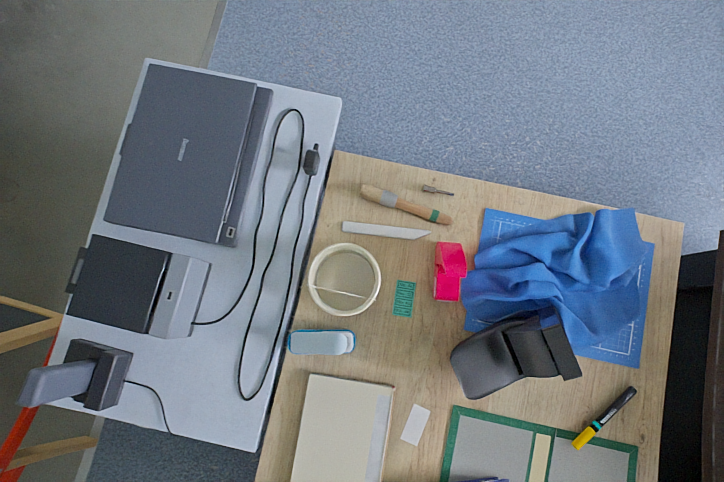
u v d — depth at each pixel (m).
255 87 0.831
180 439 1.487
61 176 1.621
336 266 0.786
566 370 0.636
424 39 1.701
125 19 1.714
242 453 1.481
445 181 0.833
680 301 0.940
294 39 1.701
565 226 0.805
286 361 0.784
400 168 0.837
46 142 1.640
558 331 0.637
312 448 0.746
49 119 1.653
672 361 0.925
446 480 0.752
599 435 0.766
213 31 1.703
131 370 0.782
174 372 0.782
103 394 0.719
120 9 1.720
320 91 1.670
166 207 0.797
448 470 0.755
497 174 1.622
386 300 0.800
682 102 1.664
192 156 0.811
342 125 1.650
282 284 0.804
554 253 0.798
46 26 1.707
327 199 0.828
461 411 0.769
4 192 1.612
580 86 1.673
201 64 1.682
